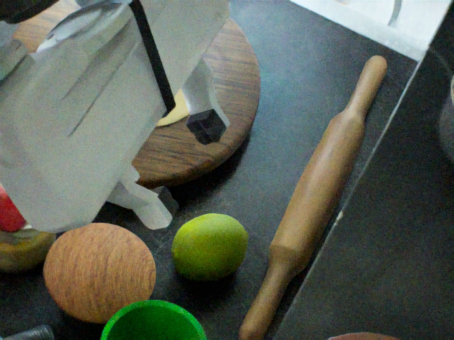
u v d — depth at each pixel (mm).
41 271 1092
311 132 1212
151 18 691
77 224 624
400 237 701
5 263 1072
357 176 1190
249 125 1165
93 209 627
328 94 1240
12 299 1073
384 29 1295
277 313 1099
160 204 679
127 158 653
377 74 1222
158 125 1146
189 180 1137
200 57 715
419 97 758
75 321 1056
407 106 753
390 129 742
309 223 1108
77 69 636
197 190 1159
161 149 1135
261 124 1209
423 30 1551
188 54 705
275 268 1088
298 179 1180
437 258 696
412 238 701
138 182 1115
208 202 1153
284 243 1095
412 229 705
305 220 1108
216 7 733
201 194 1157
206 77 726
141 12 661
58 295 1012
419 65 772
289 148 1198
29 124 605
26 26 1194
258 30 1274
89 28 655
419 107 754
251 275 1116
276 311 1100
